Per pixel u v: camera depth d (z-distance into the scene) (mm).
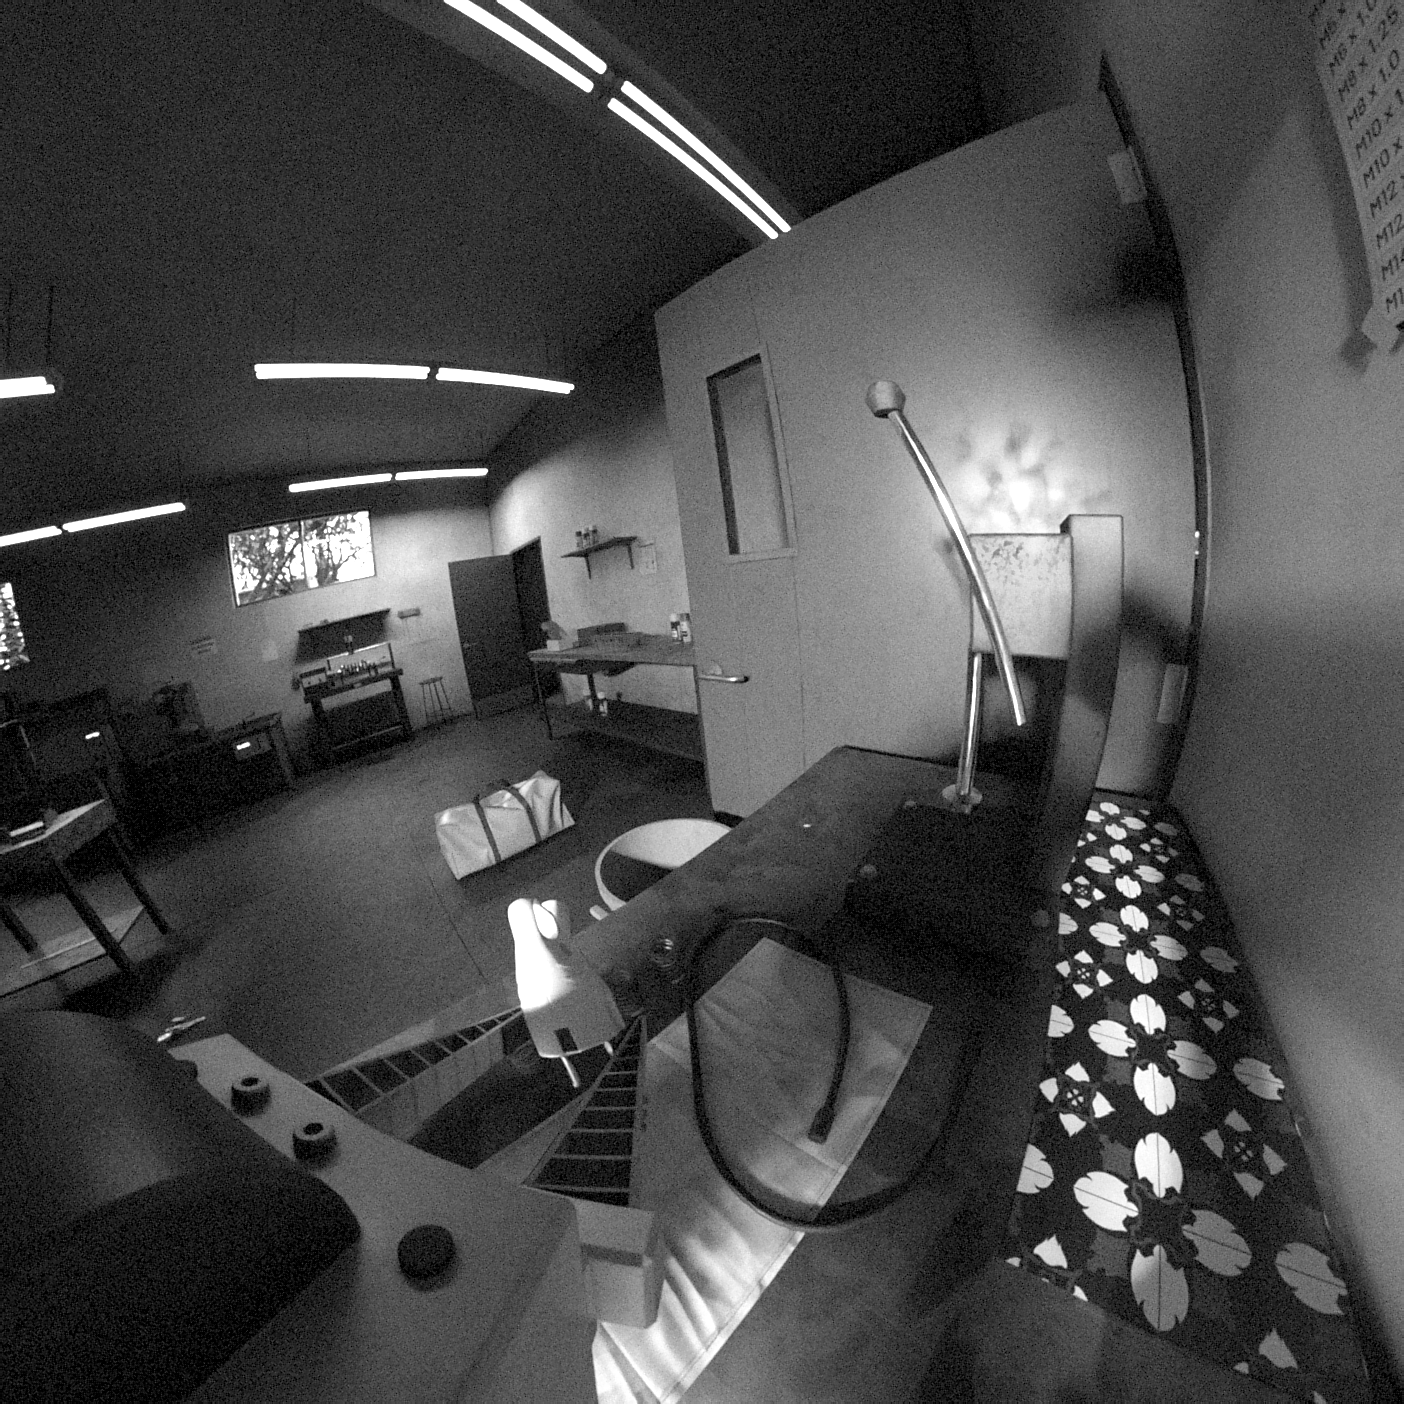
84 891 1095
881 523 754
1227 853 236
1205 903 226
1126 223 201
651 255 1757
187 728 2309
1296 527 143
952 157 301
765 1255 114
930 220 398
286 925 1325
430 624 4947
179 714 2268
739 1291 96
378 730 4300
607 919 459
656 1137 201
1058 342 376
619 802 2584
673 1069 261
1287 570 163
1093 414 390
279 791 3035
